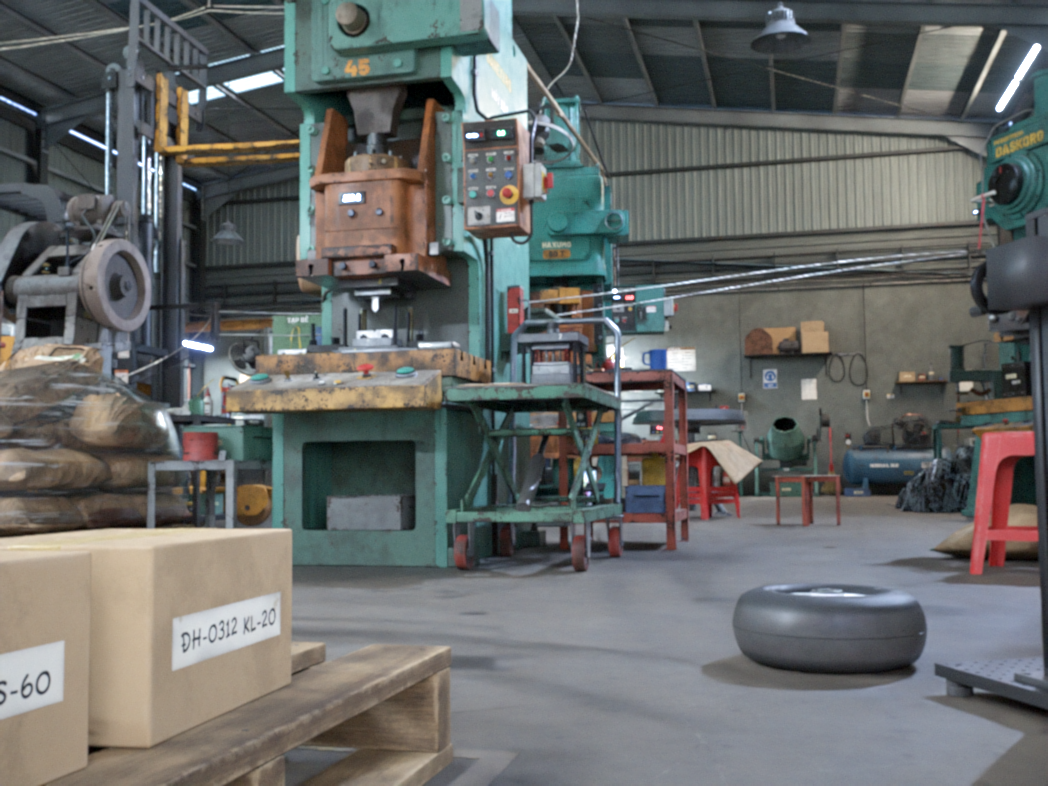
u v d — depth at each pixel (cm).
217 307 624.6
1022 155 796.5
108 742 83.6
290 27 446.8
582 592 315.6
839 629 181.5
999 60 1386.7
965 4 1213.1
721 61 1507.5
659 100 1703.6
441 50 430.5
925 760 129.6
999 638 223.3
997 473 391.1
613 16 1312.8
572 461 848.3
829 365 1626.5
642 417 890.6
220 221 1893.5
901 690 171.0
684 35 1432.6
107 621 84.3
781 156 1674.4
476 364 434.2
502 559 441.5
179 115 761.5
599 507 403.4
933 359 1594.0
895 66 1446.7
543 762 129.8
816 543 524.1
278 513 425.3
